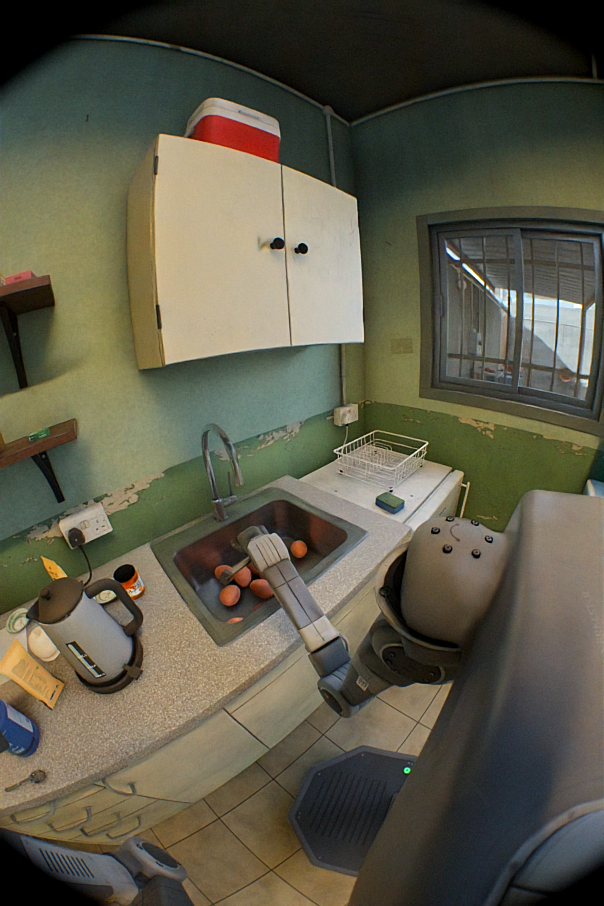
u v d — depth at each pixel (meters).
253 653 0.491
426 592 0.170
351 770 0.578
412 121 0.658
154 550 0.777
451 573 0.167
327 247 0.705
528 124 0.379
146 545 0.803
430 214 0.884
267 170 0.477
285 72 0.436
